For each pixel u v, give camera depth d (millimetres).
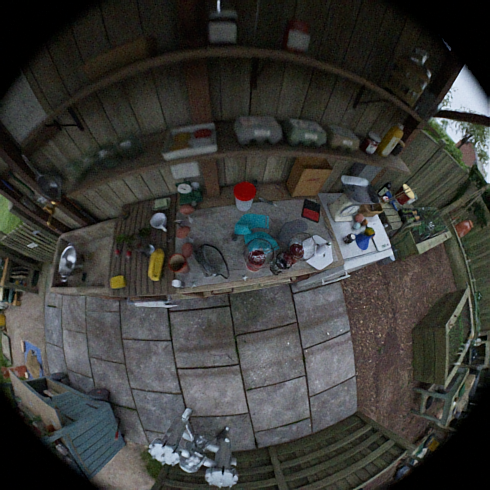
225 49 174
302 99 459
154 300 721
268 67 336
